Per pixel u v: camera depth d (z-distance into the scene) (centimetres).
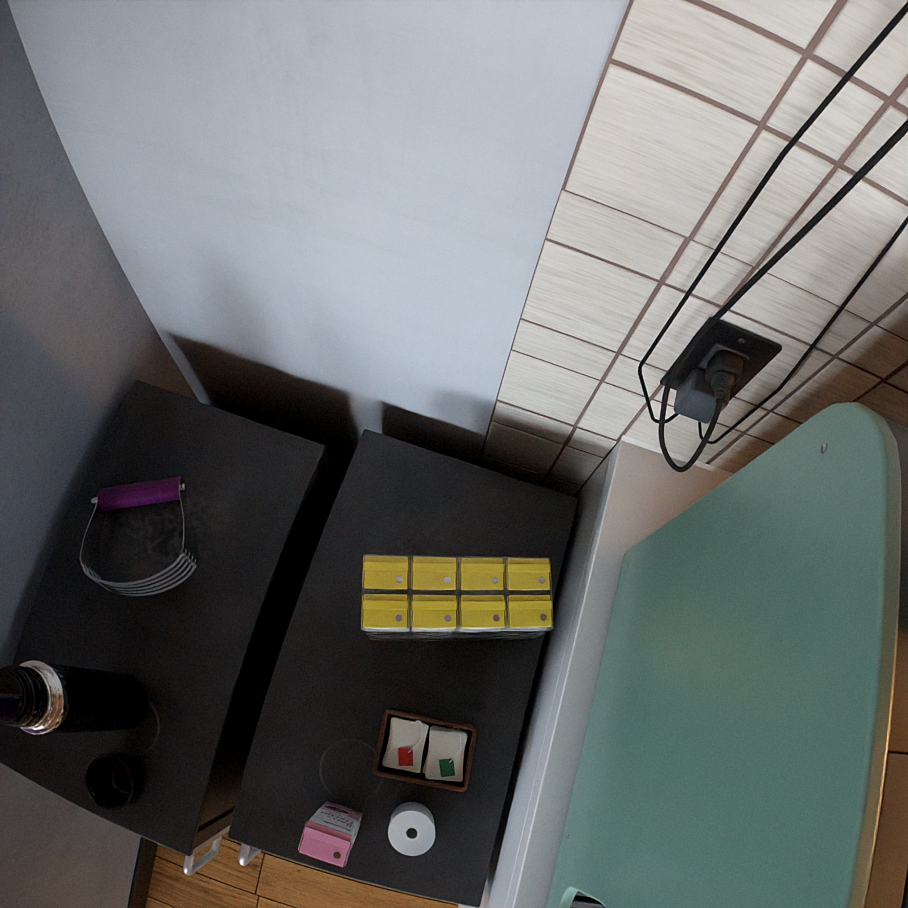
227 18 29.3
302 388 78.9
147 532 60.7
